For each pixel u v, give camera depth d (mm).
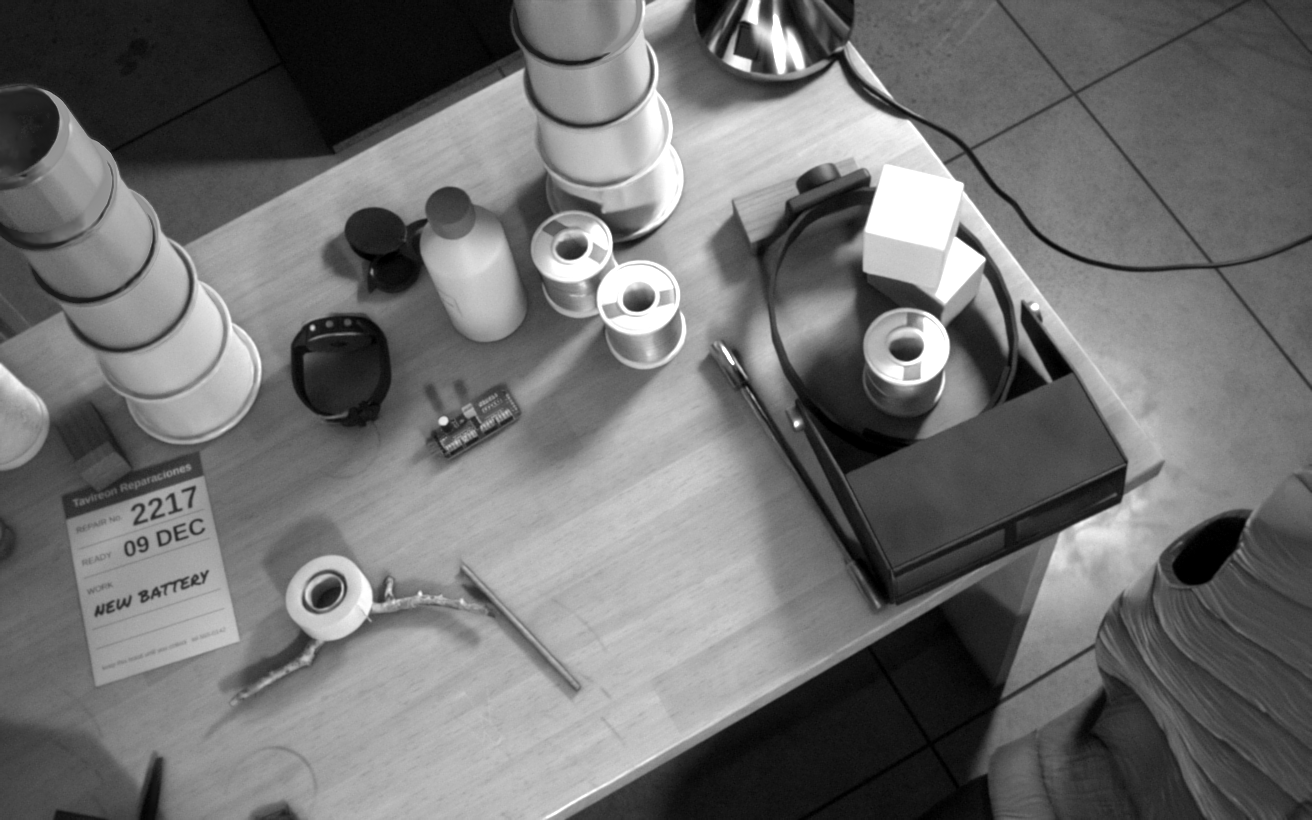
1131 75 2179
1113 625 1297
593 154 1188
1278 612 1046
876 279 1233
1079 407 1137
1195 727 1213
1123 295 2057
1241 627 1089
